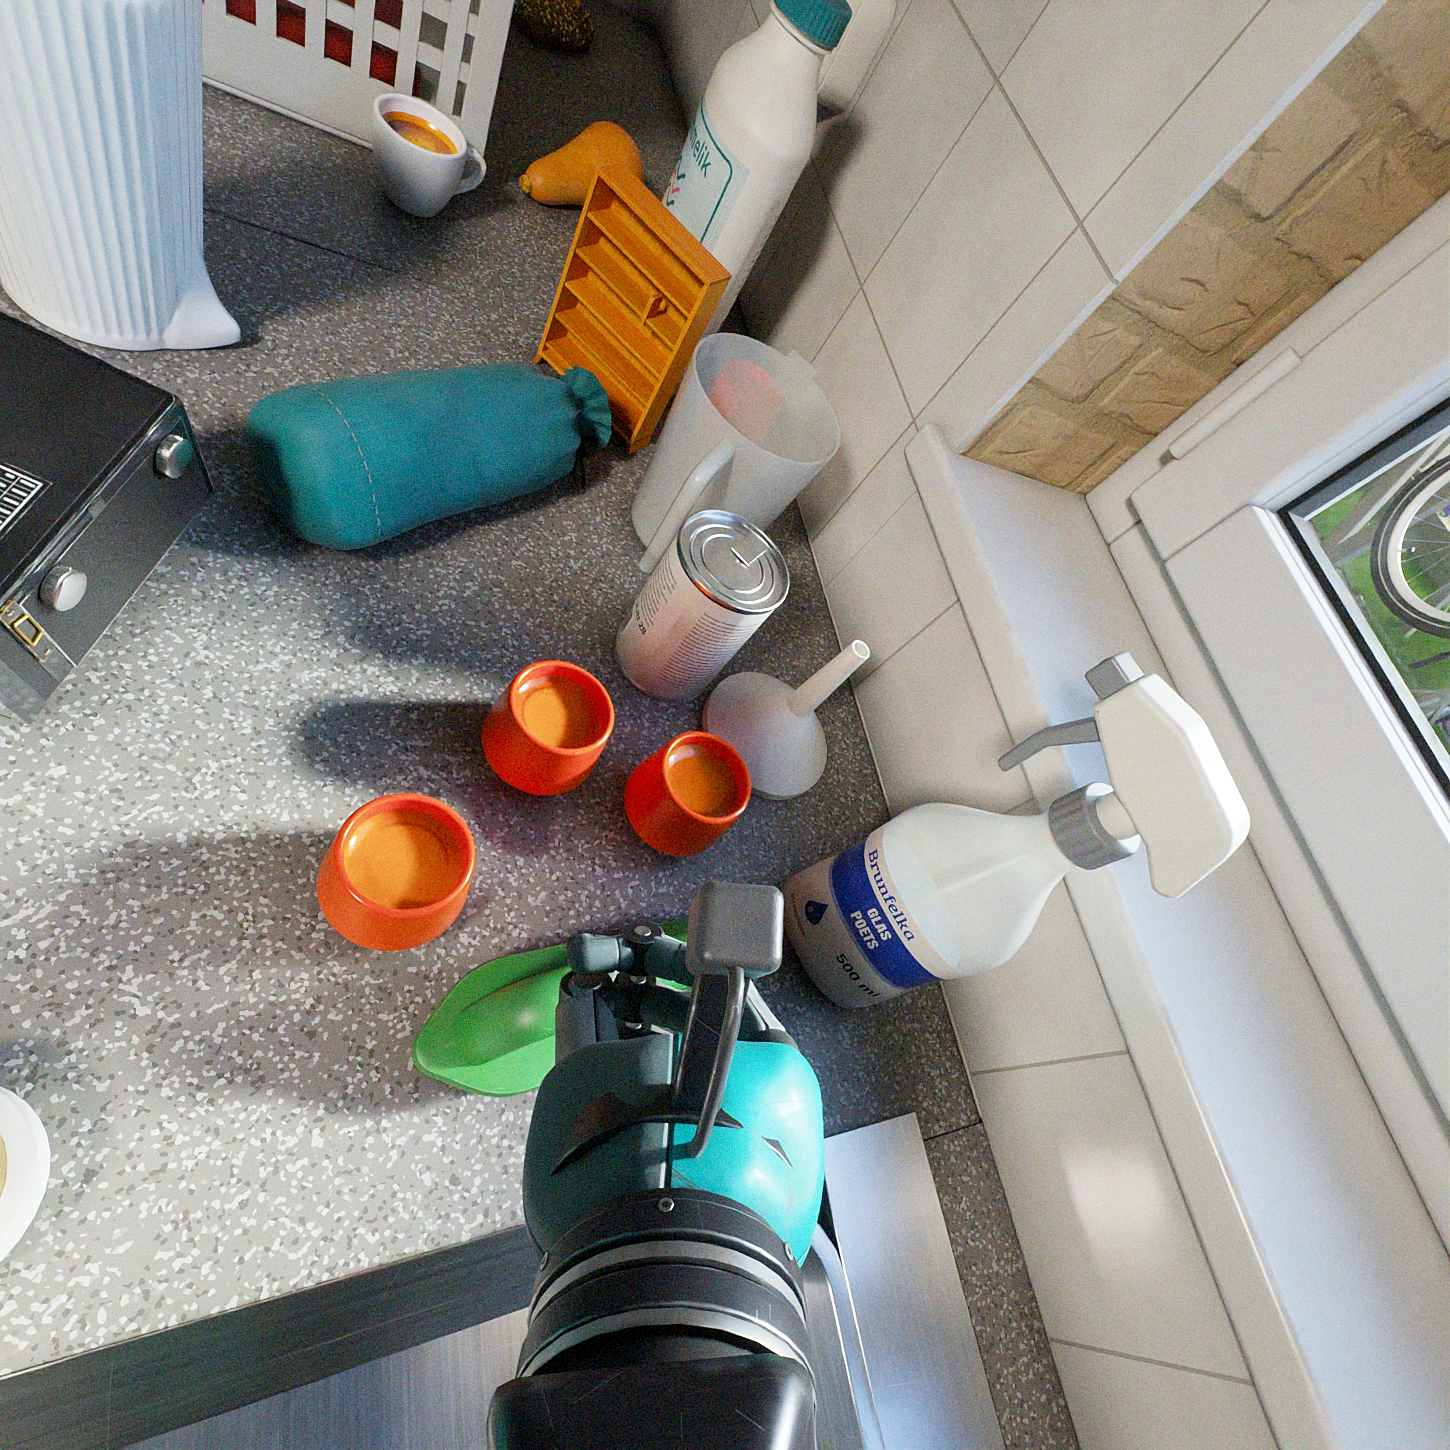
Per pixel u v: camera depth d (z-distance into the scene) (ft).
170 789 1.157
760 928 0.500
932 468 1.726
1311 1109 1.327
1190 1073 1.219
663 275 1.690
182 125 1.198
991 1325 1.427
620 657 1.654
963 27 1.728
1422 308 1.331
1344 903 1.411
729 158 1.655
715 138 1.663
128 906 1.071
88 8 1.000
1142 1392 1.309
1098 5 1.435
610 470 1.924
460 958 1.253
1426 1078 1.360
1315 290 1.517
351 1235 1.034
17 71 1.036
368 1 1.743
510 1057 1.116
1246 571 1.568
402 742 1.362
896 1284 1.362
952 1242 1.461
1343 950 1.471
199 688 1.238
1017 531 1.724
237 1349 0.928
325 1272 1.005
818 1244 1.325
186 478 1.149
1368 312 1.398
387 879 1.102
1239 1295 1.142
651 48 3.112
